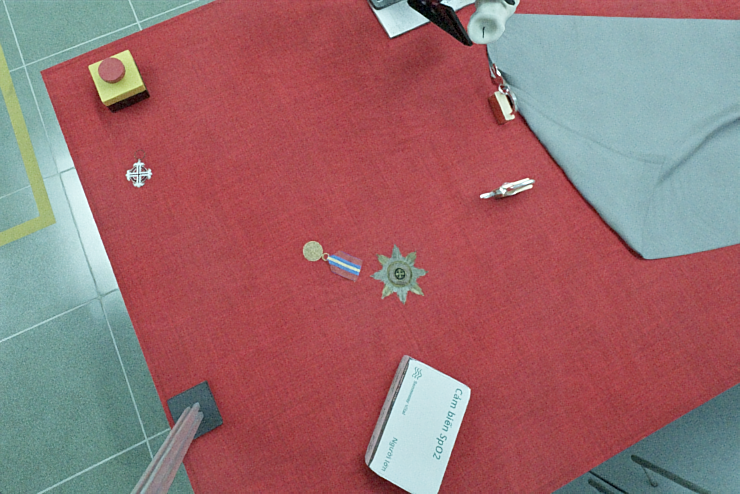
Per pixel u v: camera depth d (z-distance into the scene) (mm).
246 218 777
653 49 869
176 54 856
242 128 819
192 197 785
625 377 719
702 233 778
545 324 738
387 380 713
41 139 1578
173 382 708
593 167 802
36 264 1467
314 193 790
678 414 706
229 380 710
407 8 879
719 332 738
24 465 1318
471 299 747
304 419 697
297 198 787
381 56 860
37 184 1535
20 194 1526
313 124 823
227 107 830
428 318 738
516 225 779
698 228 780
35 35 1683
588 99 840
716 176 805
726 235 778
